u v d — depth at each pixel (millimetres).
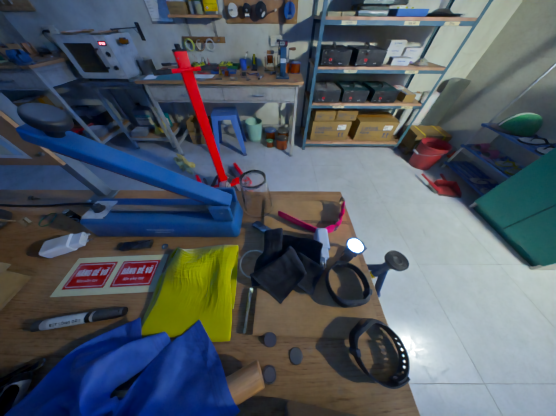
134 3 1430
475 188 1508
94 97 2003
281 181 1686
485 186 1529
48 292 289
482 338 877
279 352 240
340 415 189
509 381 775
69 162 356
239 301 282
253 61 1606
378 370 228
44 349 240
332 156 1987
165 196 441
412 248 1212
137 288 293
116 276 306
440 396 743
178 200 355
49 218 392
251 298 281
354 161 1923
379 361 234
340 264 304
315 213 402
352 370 228
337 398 211
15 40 1410
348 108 1854
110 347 238
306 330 253
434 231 1309
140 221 319
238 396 189
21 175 1721
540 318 937
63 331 254
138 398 205
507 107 1433
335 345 245
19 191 450
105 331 254
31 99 1763
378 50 1368
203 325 256
